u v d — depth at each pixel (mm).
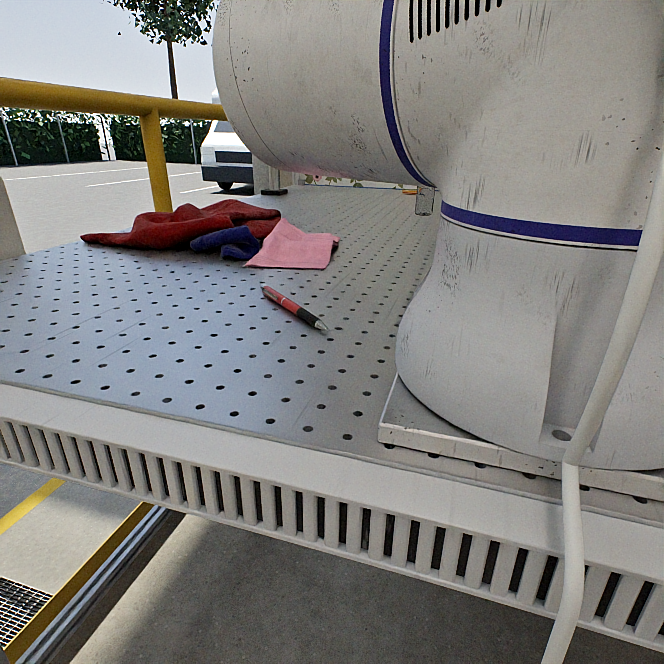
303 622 958
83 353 352
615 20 165
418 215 970
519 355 217
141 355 351
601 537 202
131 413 284
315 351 361
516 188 204
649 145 174
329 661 890
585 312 206
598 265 197
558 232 198
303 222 877
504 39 190
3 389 309
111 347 363
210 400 293
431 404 257
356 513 224
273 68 288
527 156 197
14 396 301
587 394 220
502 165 207
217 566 1076
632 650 924
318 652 905
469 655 905
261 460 245
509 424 223
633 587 192
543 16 178
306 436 260
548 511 215
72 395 299
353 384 314
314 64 264
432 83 220
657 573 187
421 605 996
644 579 187
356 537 231
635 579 190
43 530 1887
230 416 277
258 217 739
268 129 326
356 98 255
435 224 876
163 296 475
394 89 237
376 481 231
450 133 232
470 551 213
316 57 261
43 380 314
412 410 261
